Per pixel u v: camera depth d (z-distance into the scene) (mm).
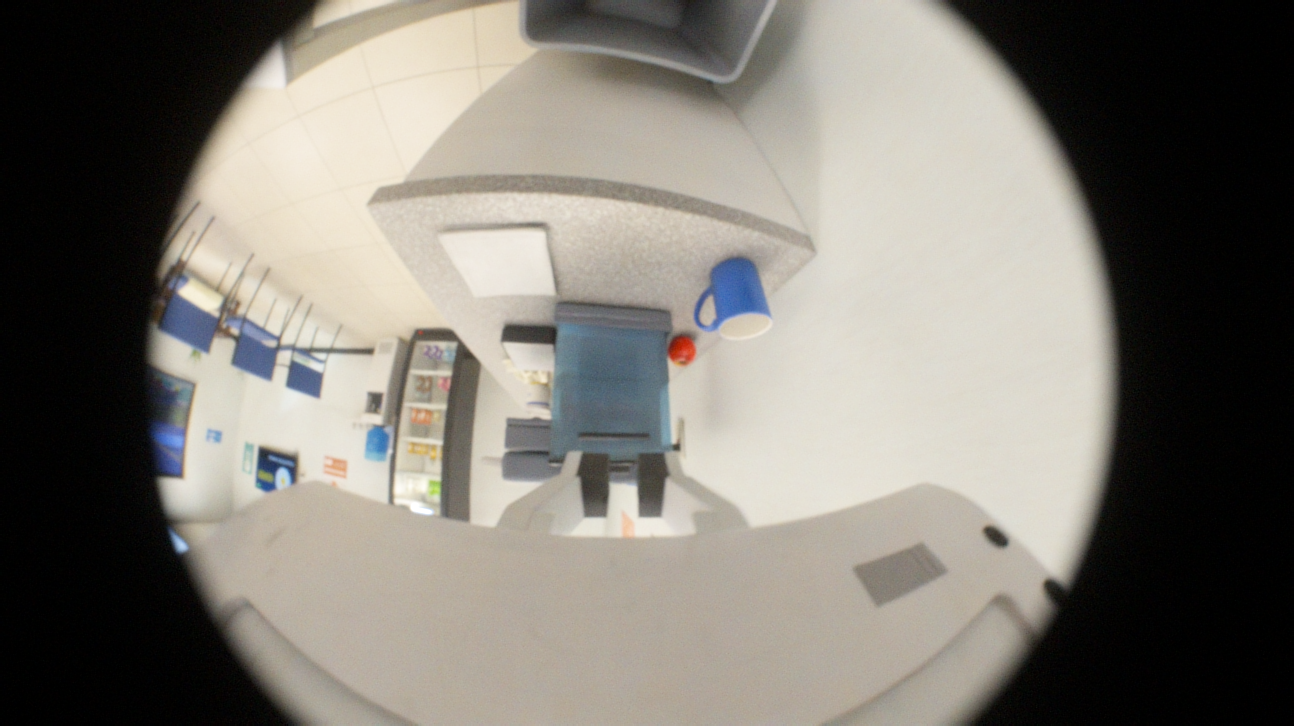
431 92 516
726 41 280
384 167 732
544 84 355
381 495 2123
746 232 301
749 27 215
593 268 373
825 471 306
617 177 275
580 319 444
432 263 320
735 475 526
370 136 569
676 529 76
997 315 104
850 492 260
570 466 82
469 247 295
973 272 121
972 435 127
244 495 1292
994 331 108
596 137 301
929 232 159
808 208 331
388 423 2179
